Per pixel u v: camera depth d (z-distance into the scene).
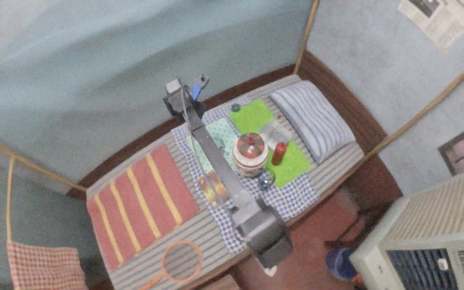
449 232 0.337
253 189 0.902
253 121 1.045
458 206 0.370
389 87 0.711
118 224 0.760
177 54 0.675
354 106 0.957
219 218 0.837
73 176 0.720
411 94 0.612
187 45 0.666
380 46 0.625
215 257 0.768
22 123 0.281
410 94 0.617
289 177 0.935
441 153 0.569
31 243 0.319
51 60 0.268
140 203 0.817
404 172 0.853
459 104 0.392
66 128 0.509
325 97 1.145
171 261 0.725
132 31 0.448
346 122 1.088
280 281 1.181
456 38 0.268
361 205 1.395
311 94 1.049
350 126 1.072
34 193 0.445
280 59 1.119
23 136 0.311
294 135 1.037
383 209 1.150
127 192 0.828
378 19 0.540
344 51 0.837
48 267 0.306
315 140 0.930
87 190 0.805
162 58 0.642
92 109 0.568
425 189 0.697
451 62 0.345
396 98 0.705
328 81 1.038
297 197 0.903
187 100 0.415
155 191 0.849
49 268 0.309
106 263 0.673
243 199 0.335
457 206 0.375
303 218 1.371
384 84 0.730
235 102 1.094
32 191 0.433
